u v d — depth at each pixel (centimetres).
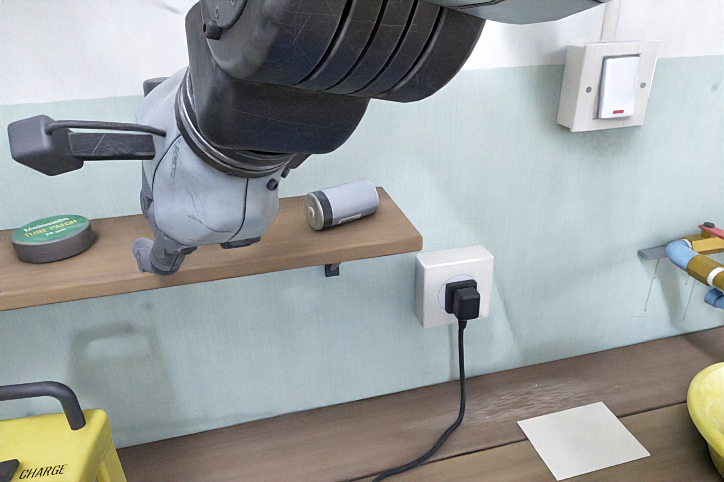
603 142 58.4
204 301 54.7
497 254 61.6
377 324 61.7
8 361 52.1
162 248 28.4
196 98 18.8
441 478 54.8
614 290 69.1
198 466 57.1
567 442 58.5
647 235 66.2
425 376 67.4
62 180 45.9
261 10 12.7
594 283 67.6
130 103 44.6
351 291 58.7
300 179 51.4
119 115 44.8
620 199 62.6
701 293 73.7
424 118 51.8
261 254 40.3
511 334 67.9
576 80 51.3
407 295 60.9
